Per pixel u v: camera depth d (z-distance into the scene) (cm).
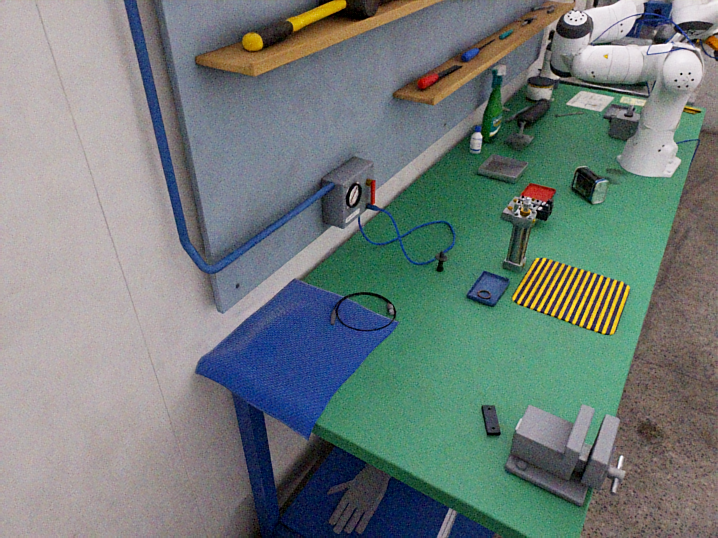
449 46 161.3
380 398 105.5
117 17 74.6
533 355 114.7
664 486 179.6
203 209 94.4
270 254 116.1
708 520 170.3
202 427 122.8
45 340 81.1
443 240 149.8
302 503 156.0
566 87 252.2
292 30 89.2
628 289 131.8
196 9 79.9
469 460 94.5
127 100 80.0
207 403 121.5
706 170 364.6
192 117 85.8
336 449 170.3
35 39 66.5
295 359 113.7
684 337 236.1
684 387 213.5
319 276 136.8
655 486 179.6
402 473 93.8
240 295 111.6
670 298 257.3
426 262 140.3
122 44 76.5
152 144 86.4
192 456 123.0
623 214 160.7
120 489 105.8
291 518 152.4
